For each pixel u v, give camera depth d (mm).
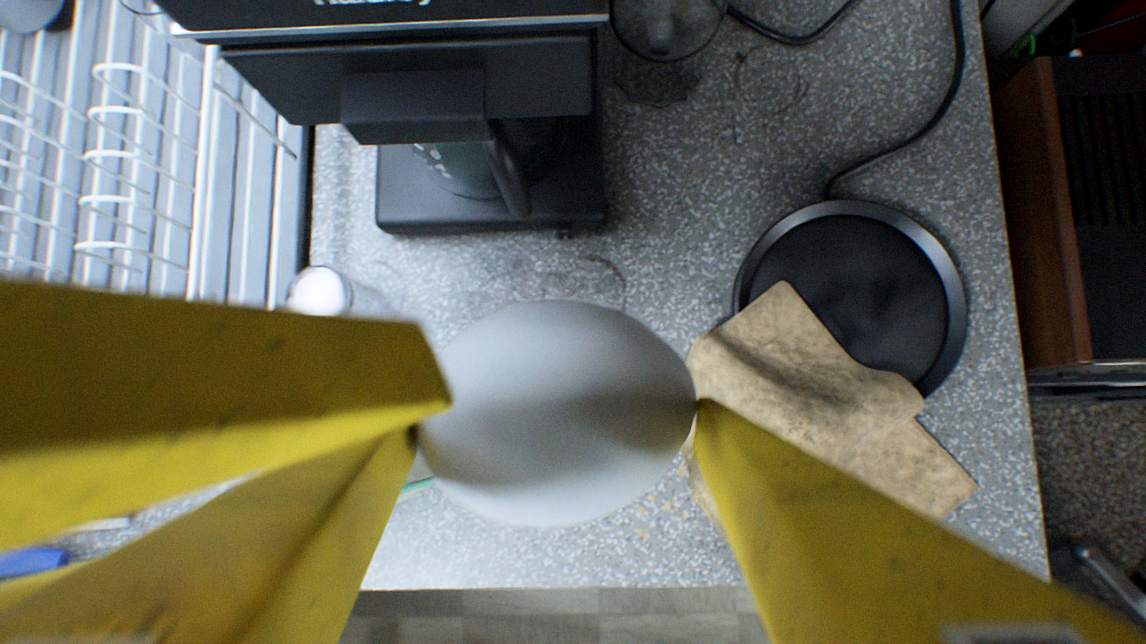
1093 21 718
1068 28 648
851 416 424
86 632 77
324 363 91
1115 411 1355
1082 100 575
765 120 524
